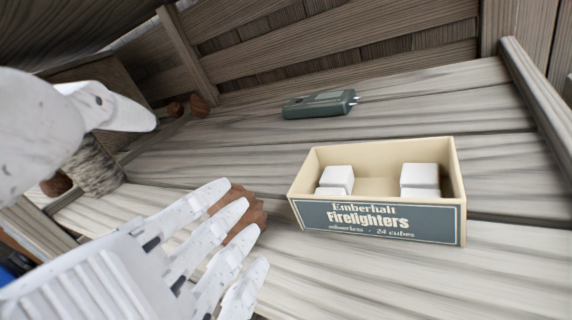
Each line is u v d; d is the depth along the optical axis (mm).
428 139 205
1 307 50
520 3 417
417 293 154
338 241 205
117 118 83
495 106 284
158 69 944
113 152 725
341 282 176
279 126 458
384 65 524
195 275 228
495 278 146
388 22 475
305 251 208
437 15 436
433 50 469
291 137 402
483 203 189
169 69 841
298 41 578
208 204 151
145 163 548
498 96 298
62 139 59
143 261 85
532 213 171
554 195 175
